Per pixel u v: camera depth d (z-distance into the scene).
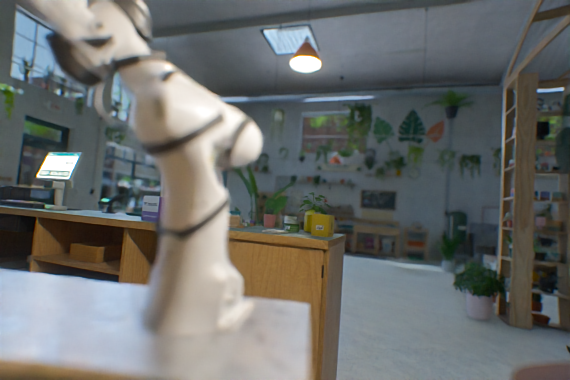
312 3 6.566
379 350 2.498
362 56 8.516
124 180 9.196
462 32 7.076
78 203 7.817
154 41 8.640
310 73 9.747
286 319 0.601
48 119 6.995
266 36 7.916
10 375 0.385
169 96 0.467
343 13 6.573
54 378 0.379
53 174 2.282
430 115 9.736
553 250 6.209
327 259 1.299
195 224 0.504
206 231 0.519
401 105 10.028
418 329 3.074
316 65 5.568
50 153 2.393
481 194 9.121
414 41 7.612
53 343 0.426
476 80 9.309
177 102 0.472
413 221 9.625
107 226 2.315
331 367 1.556
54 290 0.665
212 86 11.435
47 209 1.985
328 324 1.382
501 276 3.486
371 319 3.269
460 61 8.330
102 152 8.394
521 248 3.424
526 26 3.473
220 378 0.374
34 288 0.666
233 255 1.413
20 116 6.455
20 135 6.474
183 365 0.398
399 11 6.208
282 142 11.187
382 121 10.166
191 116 0.486
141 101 0.468
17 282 0.701
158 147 0.481
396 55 8.325
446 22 6.781
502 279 3.820
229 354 0.439
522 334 3.165
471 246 9.088
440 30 7.082
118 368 0.377
